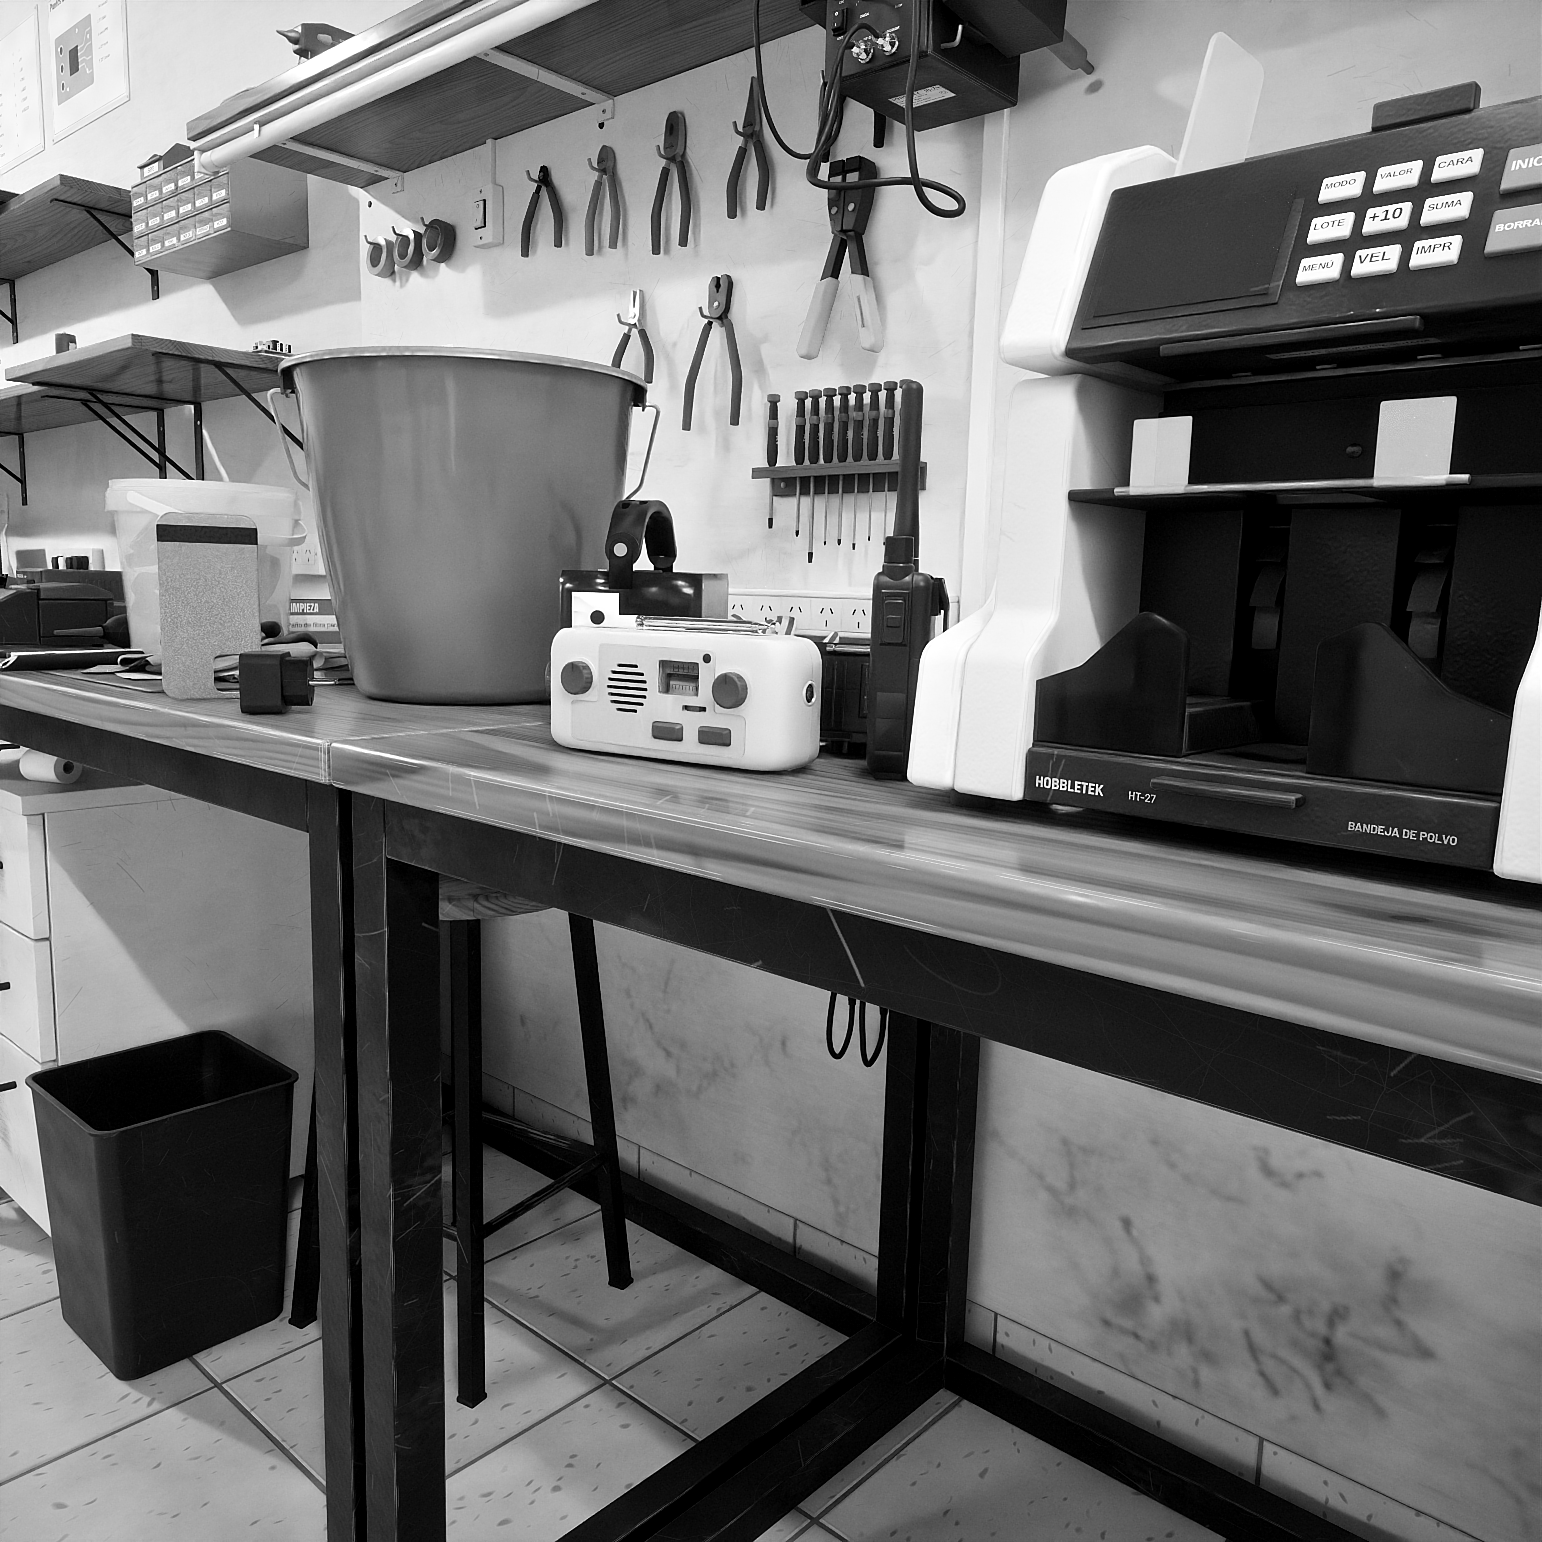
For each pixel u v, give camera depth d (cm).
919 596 66.6
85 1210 134.7
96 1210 132.2
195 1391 134.6
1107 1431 125.6
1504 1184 37.0
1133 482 61.0
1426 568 55.2
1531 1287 104.5
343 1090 84.1
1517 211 43.7
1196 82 112.3
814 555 146.8
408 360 93.3
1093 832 55.4
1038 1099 135.1
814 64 140.4
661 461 162.5
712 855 56.6
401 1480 84.3
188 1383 135.9
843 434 139.1
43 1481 120.8
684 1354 143.4
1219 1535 118.0
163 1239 135.4
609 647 73.8
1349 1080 39.8
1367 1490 114.8
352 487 97.7
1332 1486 116.9
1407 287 45.6
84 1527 115.1
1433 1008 36.8
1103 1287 131.8
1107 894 44.1
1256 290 49.5
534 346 177.8
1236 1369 122.7
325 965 84.2
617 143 162.8
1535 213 43.3
